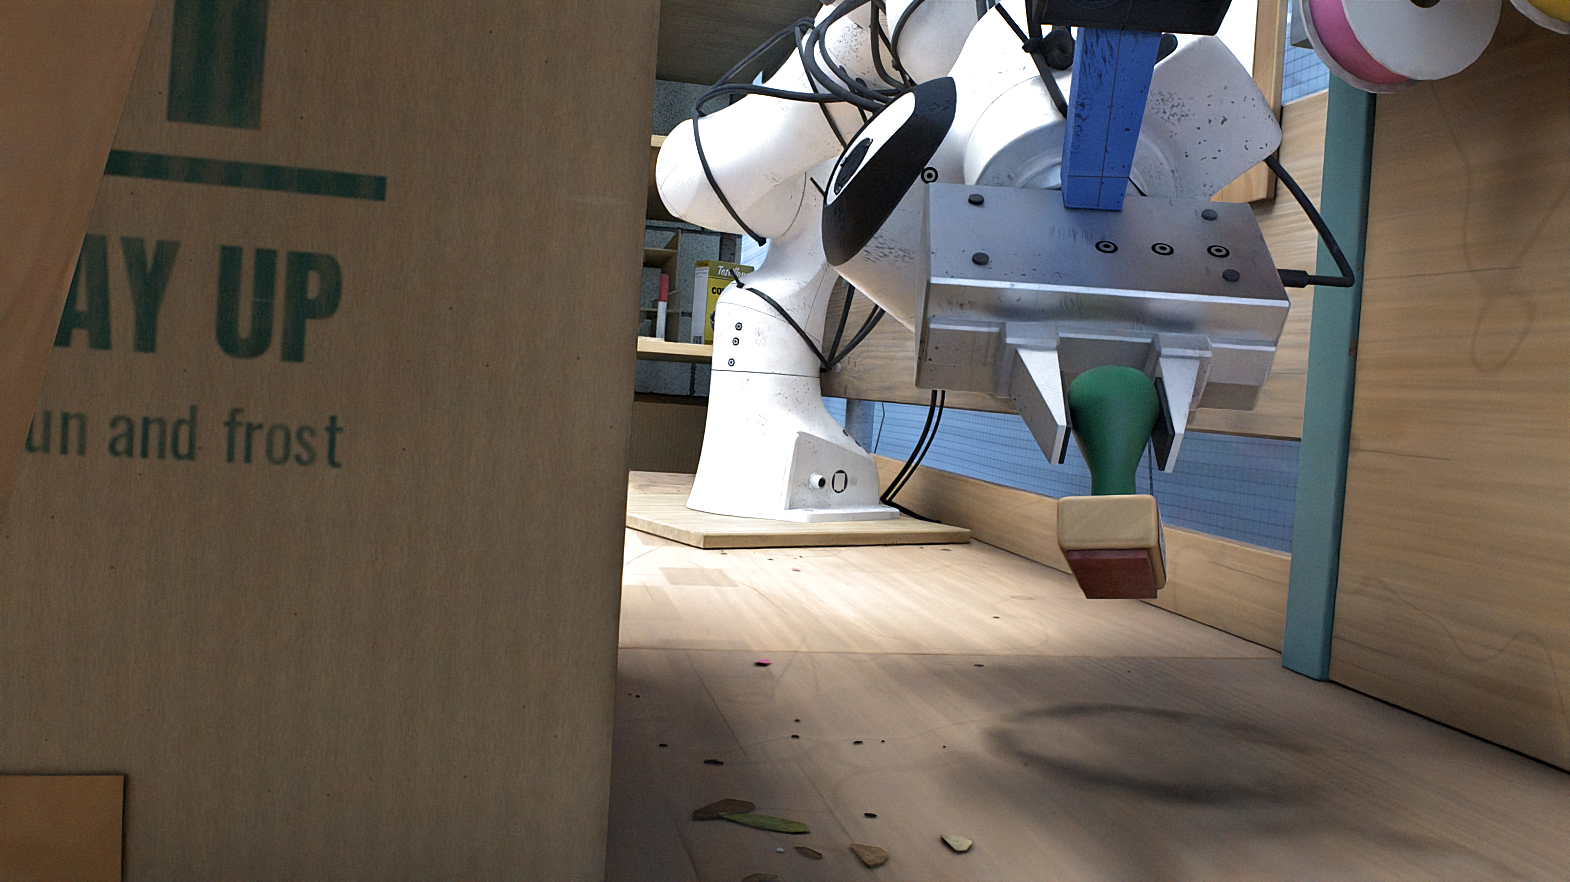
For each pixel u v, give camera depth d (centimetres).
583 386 27.7
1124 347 43.5
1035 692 60.1
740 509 117.5
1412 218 62.2
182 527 25.5
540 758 27.9
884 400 174.6
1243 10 88.7
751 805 40.9
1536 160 54.3
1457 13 53.5
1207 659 71.0
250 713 26.1
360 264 26.2
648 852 36.3
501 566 27.4
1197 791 45.6
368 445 26.5
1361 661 64.0
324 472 26.2
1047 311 43.3
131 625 25.4
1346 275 48.1
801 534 108.6
